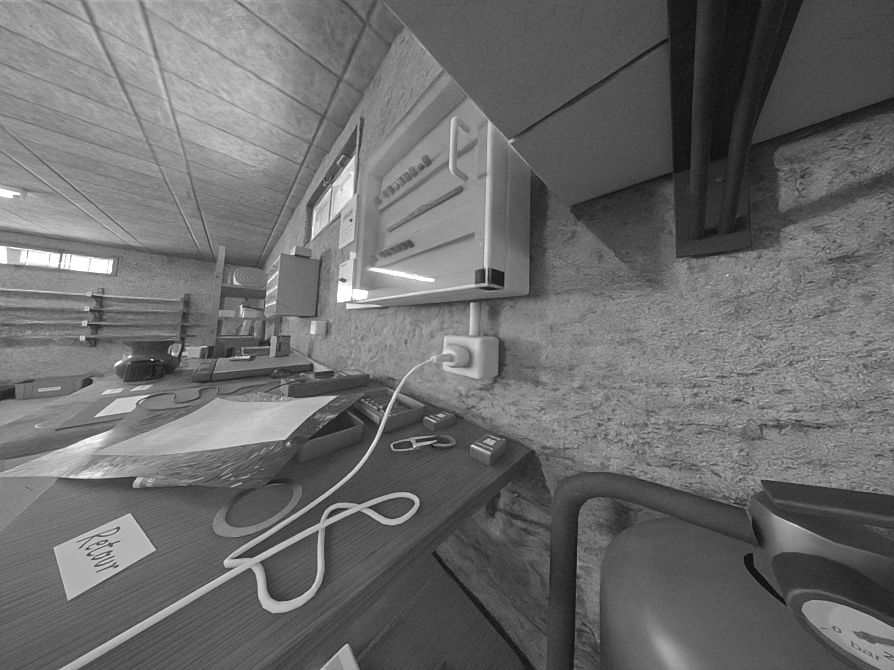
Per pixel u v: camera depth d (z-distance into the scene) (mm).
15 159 1240
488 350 299
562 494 165
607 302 239
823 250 151
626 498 139
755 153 176
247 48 708
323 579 131
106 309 2573
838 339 146
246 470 204
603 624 127
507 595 297
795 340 158
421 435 303
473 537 344
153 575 131
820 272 151
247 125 988
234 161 1215
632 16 102
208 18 639
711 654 90
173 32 673
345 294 596
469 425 337
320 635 112
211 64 755
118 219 1973
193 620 112
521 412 301
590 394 244
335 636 117
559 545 162
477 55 118
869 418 139
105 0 608
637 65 121
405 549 150
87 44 707
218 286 1554
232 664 98
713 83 110
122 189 1508
